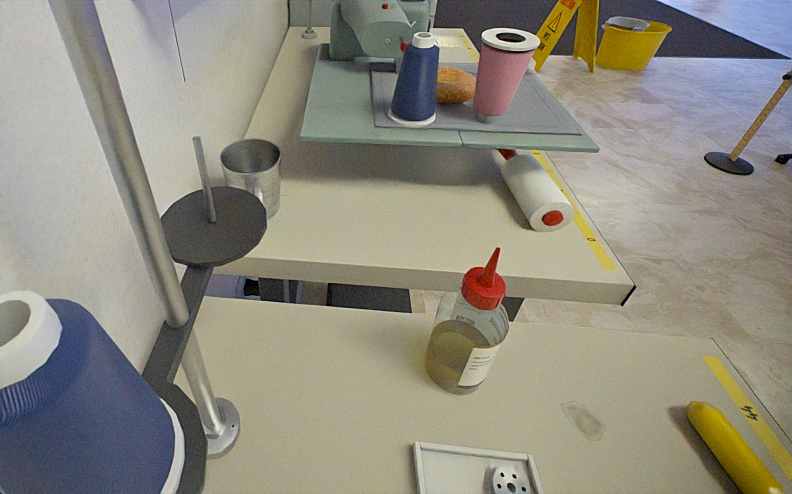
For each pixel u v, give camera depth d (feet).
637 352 1.284
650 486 1.008
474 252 1.632
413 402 1.180
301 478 1.039
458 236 1.704
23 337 0.371
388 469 1.050
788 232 4.970
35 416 0.371
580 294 1.550
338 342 1.335
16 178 0.784
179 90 1.540
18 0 0.769
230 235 0.977
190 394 1.213
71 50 0.475
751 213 5.251
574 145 1.636
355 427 1.131
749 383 3.554
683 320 4.056
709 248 4.796
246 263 1.666
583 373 1.235
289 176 2.066
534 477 0.998
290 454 1.082
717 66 8.978
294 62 3.289
